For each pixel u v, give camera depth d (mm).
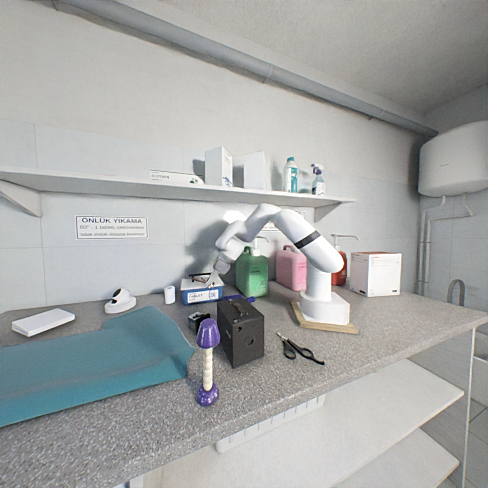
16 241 601
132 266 730
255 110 894
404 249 1418
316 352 379
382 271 709
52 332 464
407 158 1373
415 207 1444
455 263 1273
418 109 1361
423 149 1231
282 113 952
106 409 258
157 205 753
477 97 1161
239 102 862
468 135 1020
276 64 924
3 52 569
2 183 488
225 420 242
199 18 777
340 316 474
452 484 626
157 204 753
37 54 598
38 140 609
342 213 1149
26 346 395
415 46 900
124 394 283
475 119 1171
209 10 749
